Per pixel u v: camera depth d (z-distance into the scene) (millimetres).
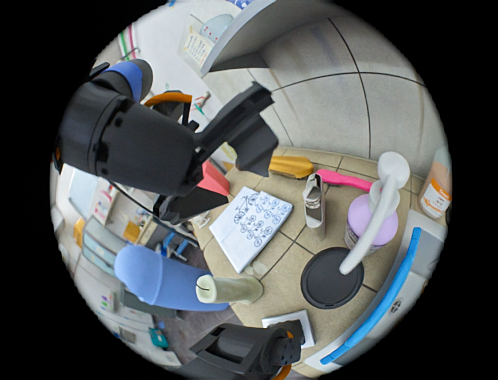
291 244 216
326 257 90
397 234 91
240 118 73
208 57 102
